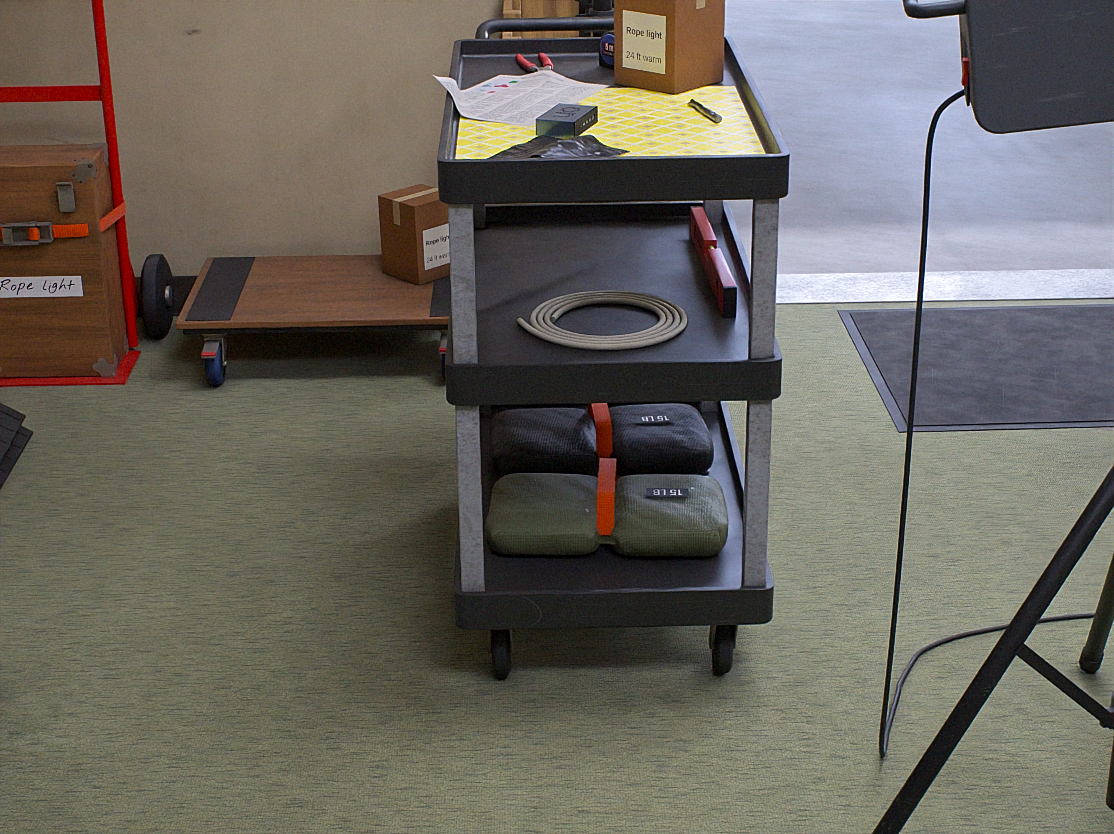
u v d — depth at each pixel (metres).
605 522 3.098
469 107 3.072
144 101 4.500
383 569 3.452
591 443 3.392
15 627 3.270
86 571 3.458
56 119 4.513
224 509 3.690
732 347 2.934
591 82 3.232
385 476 3.822
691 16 3.116
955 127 6.304
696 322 3.038
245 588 3.391
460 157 2.798
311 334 4.574
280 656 3.170
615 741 2.921
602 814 2.745
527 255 3.361
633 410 3.509
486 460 3.476
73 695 3.063
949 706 3.001
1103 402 4.116
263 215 4.616
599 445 3.373
